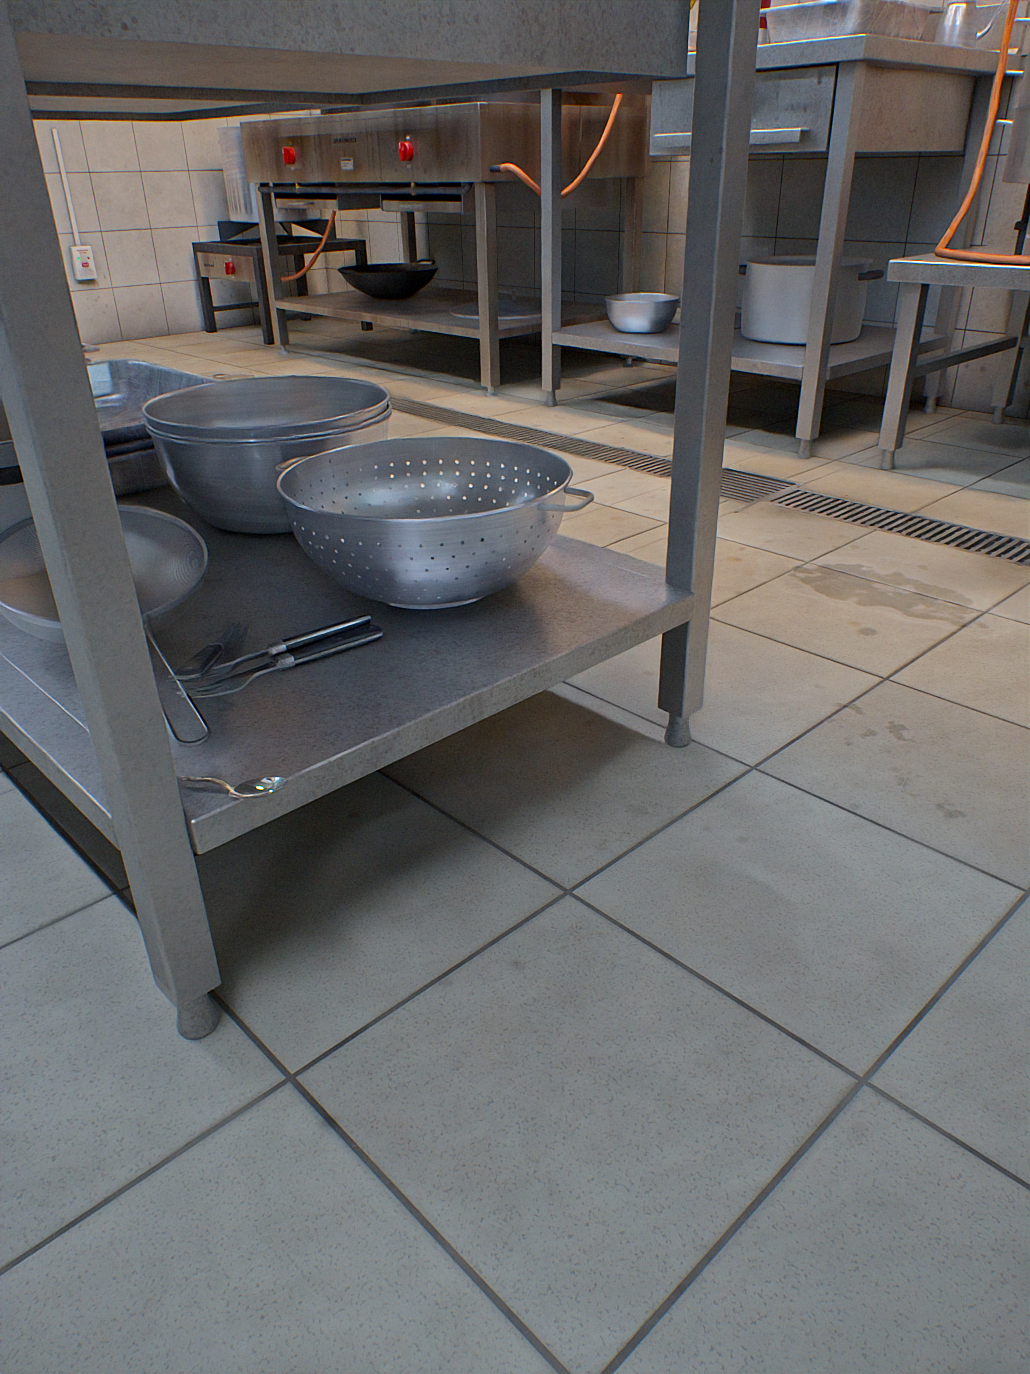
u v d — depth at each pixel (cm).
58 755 75.5
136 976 82.2
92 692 60.8
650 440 238.5
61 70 79.1
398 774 109.0
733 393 285.4
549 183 246.4
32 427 52.6
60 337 52.0
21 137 47.8
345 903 90.0
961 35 214.7
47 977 82.3
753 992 79.6
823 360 211.3
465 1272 59.9
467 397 286.3
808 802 102.9
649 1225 62.2
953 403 263.3
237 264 374.4
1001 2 224.9
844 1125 68.4
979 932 85.3
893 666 130.2
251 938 86.1
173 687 85.2
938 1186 64.2
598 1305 57.9
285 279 365.0
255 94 103.3
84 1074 73.4
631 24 76.8
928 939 84.6
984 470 210.9
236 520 116.8
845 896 89.7
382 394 126.0
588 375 313.2
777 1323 56.8
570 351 354.0
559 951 84.0
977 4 228.4
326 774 74.7
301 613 98.9
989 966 81.7
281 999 79.7
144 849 66.3
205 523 124.7
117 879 93.6
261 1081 72.6
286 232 406.3
